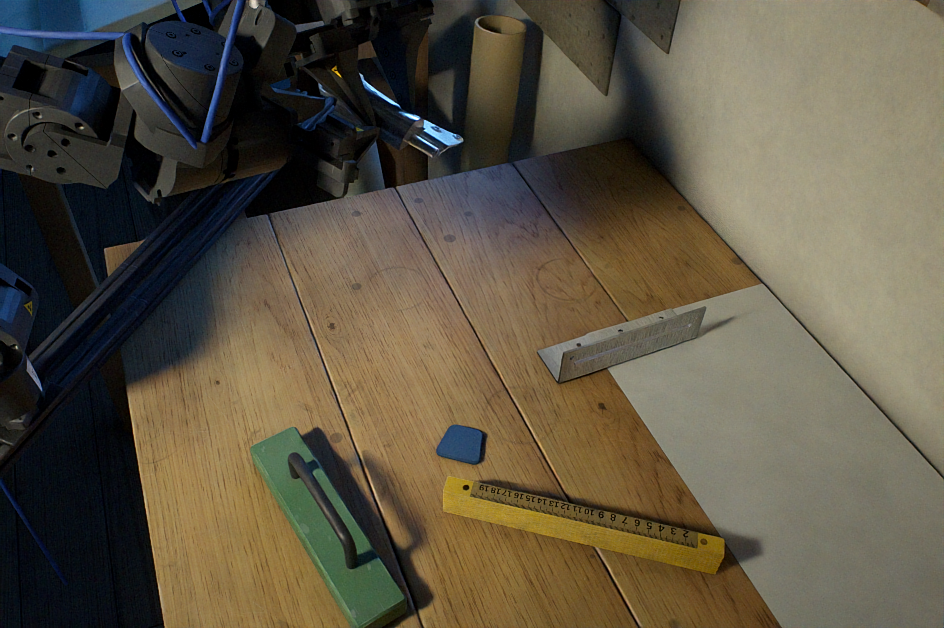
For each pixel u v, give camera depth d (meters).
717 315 0.921
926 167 0.721
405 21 0.761
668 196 1.069
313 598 0.678
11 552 1.614
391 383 0.837
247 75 0.616
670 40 1.017
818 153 0.836
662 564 0.711
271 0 2.973
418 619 0.670
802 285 0.906
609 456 0.786
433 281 0.942
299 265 0.952
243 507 0.733
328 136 0.643
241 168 0.630
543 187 1.072
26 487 1.715
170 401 0.810
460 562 0.705
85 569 1.596
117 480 1.734
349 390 0.828
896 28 0.715
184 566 0.692
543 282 0.948
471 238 0.996
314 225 1.002
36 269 2.161
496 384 0.841
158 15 1.177
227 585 0.682
